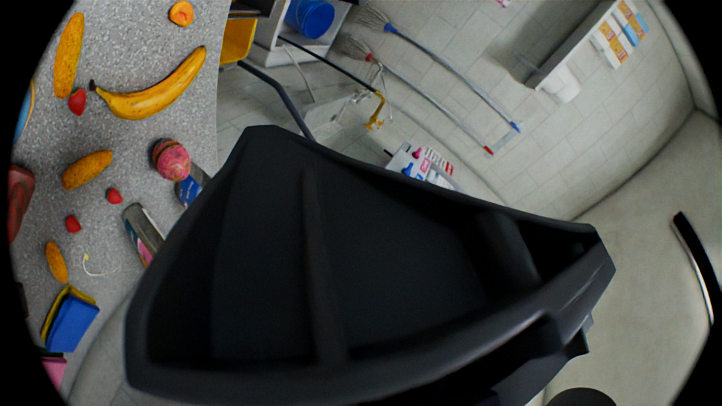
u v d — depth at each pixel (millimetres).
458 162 1422
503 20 742
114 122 109
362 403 55
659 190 480
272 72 954
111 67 65
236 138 620
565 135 978
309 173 50
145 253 185
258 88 821
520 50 817
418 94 1301
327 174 54
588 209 1143
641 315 361
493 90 1065
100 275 151
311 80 1085
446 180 895
